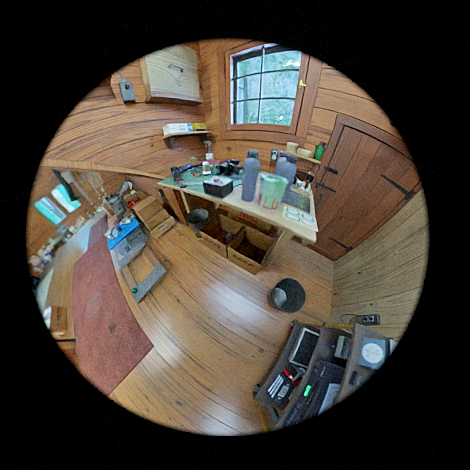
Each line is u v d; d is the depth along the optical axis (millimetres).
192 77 259
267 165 797
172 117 479
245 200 446
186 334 595
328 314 594
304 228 341
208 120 692
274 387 235
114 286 767
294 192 543
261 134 599
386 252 287
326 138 362
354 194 447
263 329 621
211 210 1622
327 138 358
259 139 641
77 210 1436
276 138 565
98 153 261
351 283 536
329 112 228
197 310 736
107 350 316
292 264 992
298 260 1017
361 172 325
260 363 437
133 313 635
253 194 421
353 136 229
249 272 954
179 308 739
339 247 789
